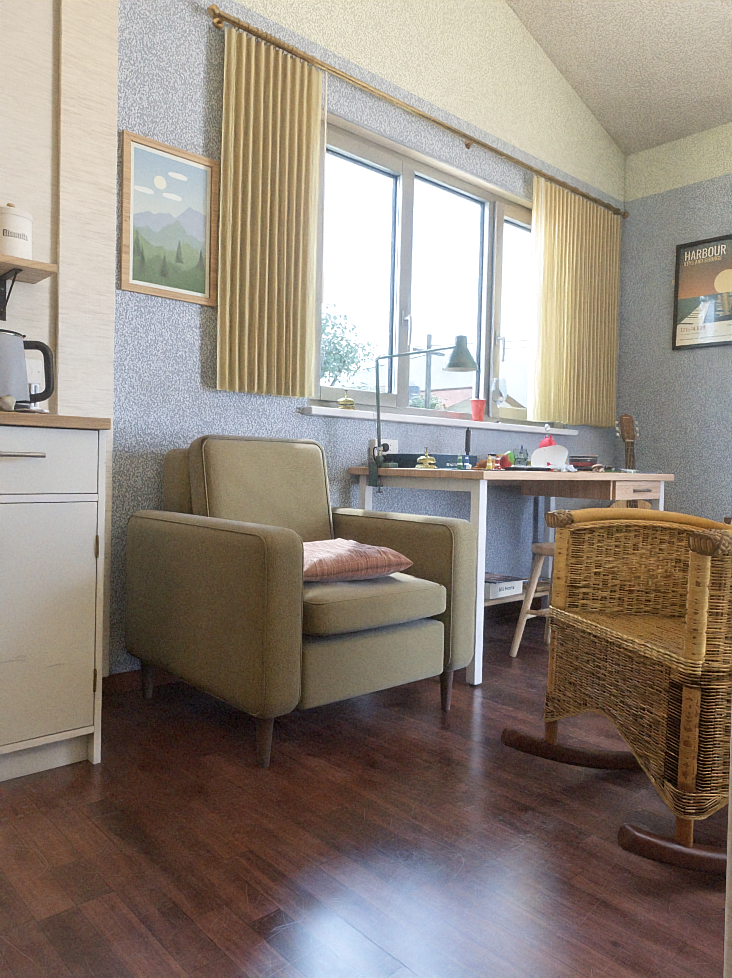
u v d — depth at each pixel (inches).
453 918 48.15
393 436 123.88
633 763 71.69
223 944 45.04
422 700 92.42
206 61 97.99
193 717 84.39
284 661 68.88
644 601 72.26
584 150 160.12
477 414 137.29
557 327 150.96
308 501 97.03
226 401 101.75
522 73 144.36
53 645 67.92
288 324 105.53
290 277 105.28
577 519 70.01
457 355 113.59
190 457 89.40
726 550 49.58
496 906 49.58
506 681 101.53
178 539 79.05
